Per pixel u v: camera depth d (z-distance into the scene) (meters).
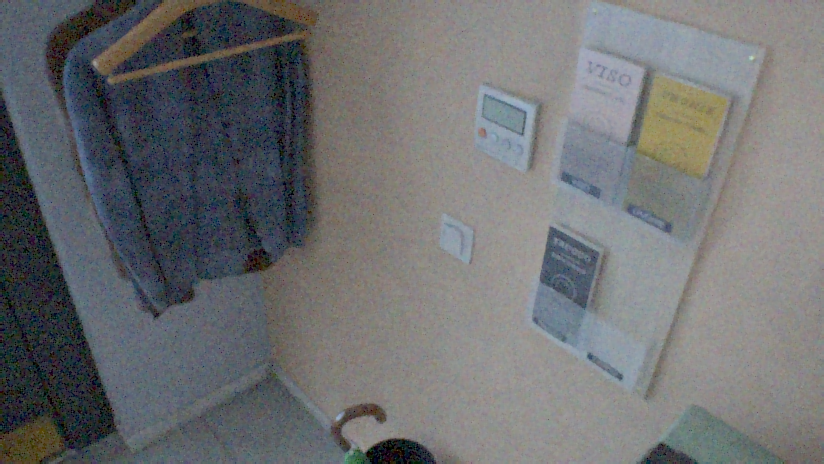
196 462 2.096
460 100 1.146
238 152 1.422
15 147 1.551
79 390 1.999
